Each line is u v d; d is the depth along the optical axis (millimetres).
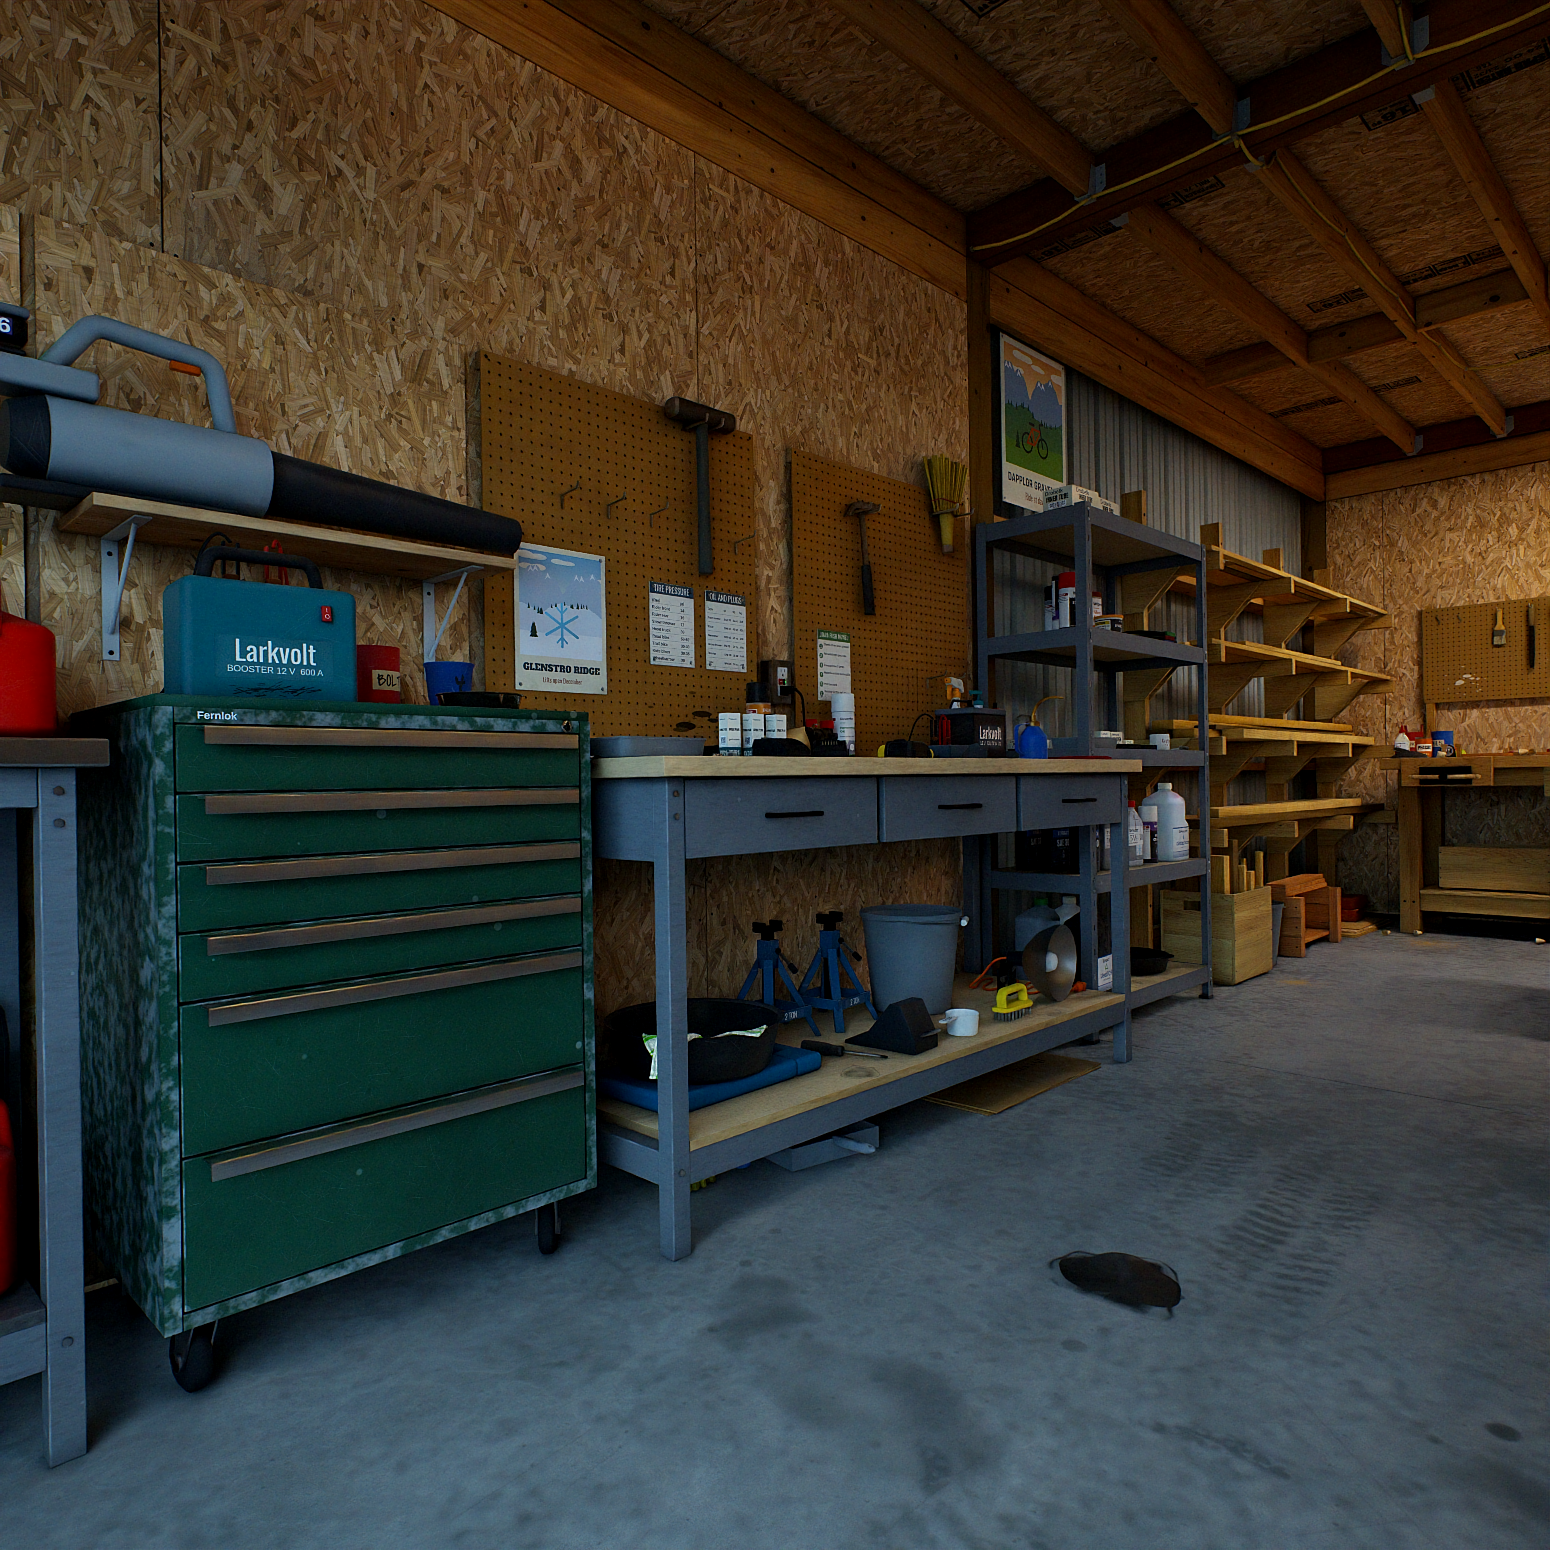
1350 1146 2319
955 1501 1200
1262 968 4287
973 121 3025
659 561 2530
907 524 3237
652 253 2556
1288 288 4097
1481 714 5640
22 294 1647
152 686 1761
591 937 1827
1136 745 3579
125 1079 1465
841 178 3069
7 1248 1305
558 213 2363
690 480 2604
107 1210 1542
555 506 2320
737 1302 1667
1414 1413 1351
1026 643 3384
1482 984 4051
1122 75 2837
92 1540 1160
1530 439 5475
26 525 1647
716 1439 1320
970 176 3302
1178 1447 1290
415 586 2097
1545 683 5406
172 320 1788
